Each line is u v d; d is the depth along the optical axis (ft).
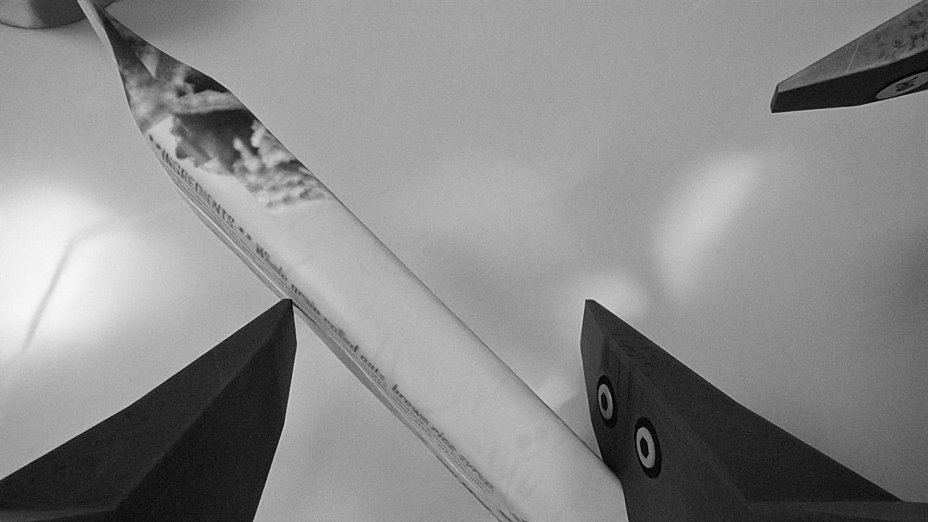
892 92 0.391
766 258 0.833
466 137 0.828
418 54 0.841
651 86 0.858
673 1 0.881
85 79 0.803
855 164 0.863
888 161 0.867
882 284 0.839
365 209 0.804
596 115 0.846
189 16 0.826
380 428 0.764
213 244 0.783
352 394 0.767
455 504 0.756
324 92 0.823
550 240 0.815
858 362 0.820
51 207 0.775
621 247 0.820
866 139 0.870
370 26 0.842
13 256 0.763
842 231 0.846
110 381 0.749
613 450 0.361
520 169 0.827
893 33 0.346
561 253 0.813
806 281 0.832
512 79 0.845
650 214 0.830
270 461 0.368
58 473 0.246
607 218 0.825
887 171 0.865
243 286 0.778
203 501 0.292
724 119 0.859
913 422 0.813
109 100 0.801
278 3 0.838
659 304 0.812
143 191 0.787
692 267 0.823
